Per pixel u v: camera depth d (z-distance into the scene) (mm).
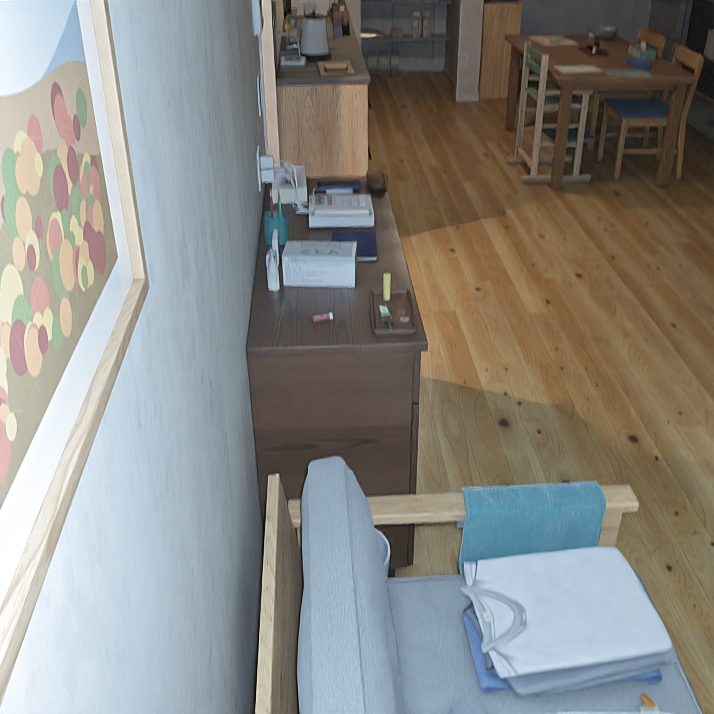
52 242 503
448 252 4308
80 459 511
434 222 4674
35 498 457
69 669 531
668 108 5201
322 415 1991
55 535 458
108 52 623
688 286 3942
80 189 568
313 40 4254
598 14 8023
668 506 2585
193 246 1149
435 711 1506
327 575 1338
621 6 7993
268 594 1391
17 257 443
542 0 7928
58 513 464
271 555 1471
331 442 2035
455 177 5352
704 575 2328
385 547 2092
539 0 7927
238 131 1903
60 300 516
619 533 2483
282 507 1638
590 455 2815
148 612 774
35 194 475
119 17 739
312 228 2500
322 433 2019
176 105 1041
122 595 679
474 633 1624
